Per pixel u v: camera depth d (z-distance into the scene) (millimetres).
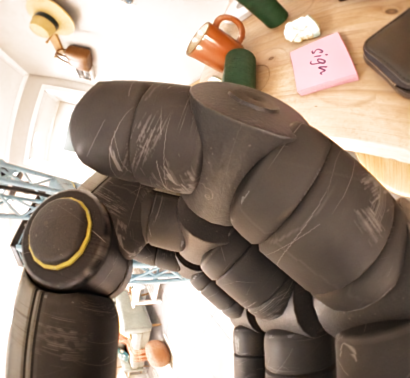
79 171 1763
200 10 446
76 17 431
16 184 184
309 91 142
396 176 187
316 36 121
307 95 148
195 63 927
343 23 85
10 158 1205
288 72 169
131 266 52
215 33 207
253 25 233
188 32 616
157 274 593
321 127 134
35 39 500
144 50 832
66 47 707
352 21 74
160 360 1501
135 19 525
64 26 425
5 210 1256
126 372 1984
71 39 624
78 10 382
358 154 274
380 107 77
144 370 2447
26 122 1224
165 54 865
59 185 316
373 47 56
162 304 2083
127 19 520
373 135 87
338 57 99
